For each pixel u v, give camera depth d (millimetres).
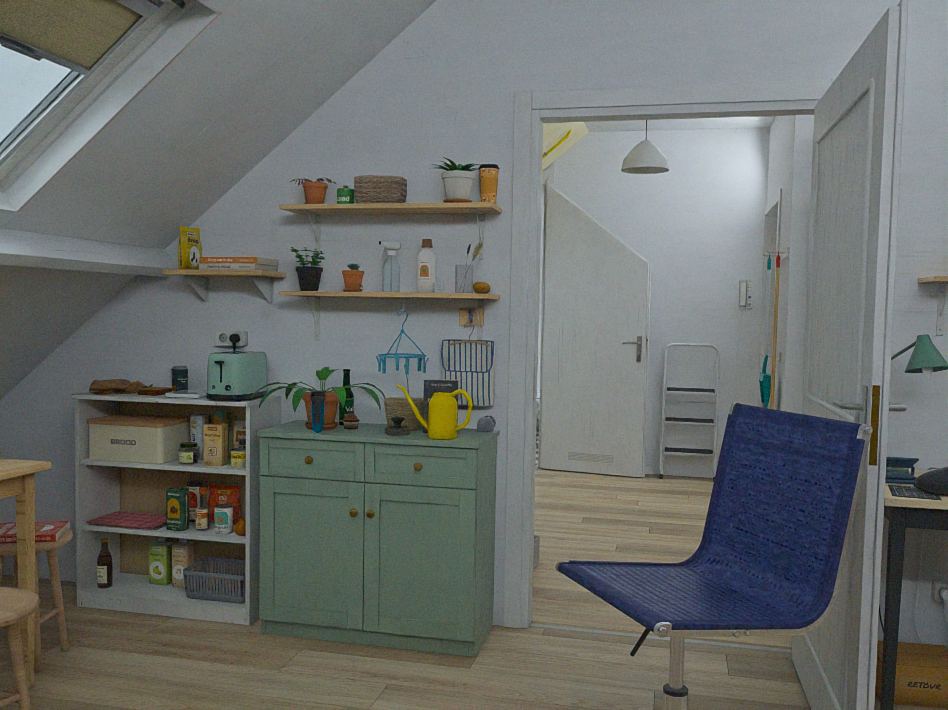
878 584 2130
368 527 3202
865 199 2207
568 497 5913
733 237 6582
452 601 3153
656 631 1780
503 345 3415
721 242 6604
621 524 5184
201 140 3159
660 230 6702
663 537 4901
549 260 6831
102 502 3724
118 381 3618
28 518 2797
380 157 3486
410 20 3400
